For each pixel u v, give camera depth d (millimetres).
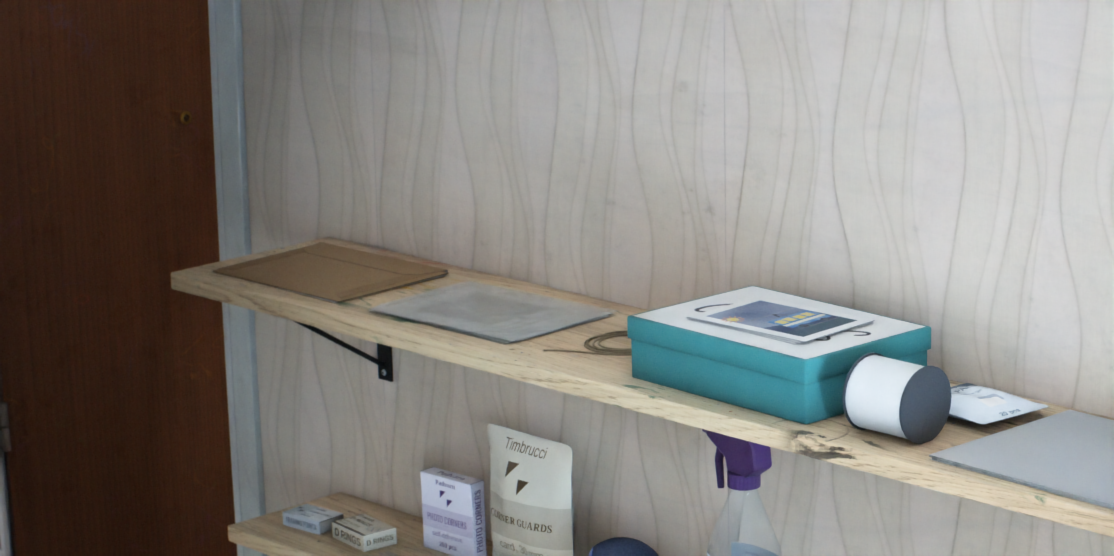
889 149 2837
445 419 3380
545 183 3175
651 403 2788
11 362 5120
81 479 5295
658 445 3149
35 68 5030
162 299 5359
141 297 5320
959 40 2748
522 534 3196
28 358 5148
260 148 3503
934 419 2648
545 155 3165
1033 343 2773
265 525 3414
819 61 2871
